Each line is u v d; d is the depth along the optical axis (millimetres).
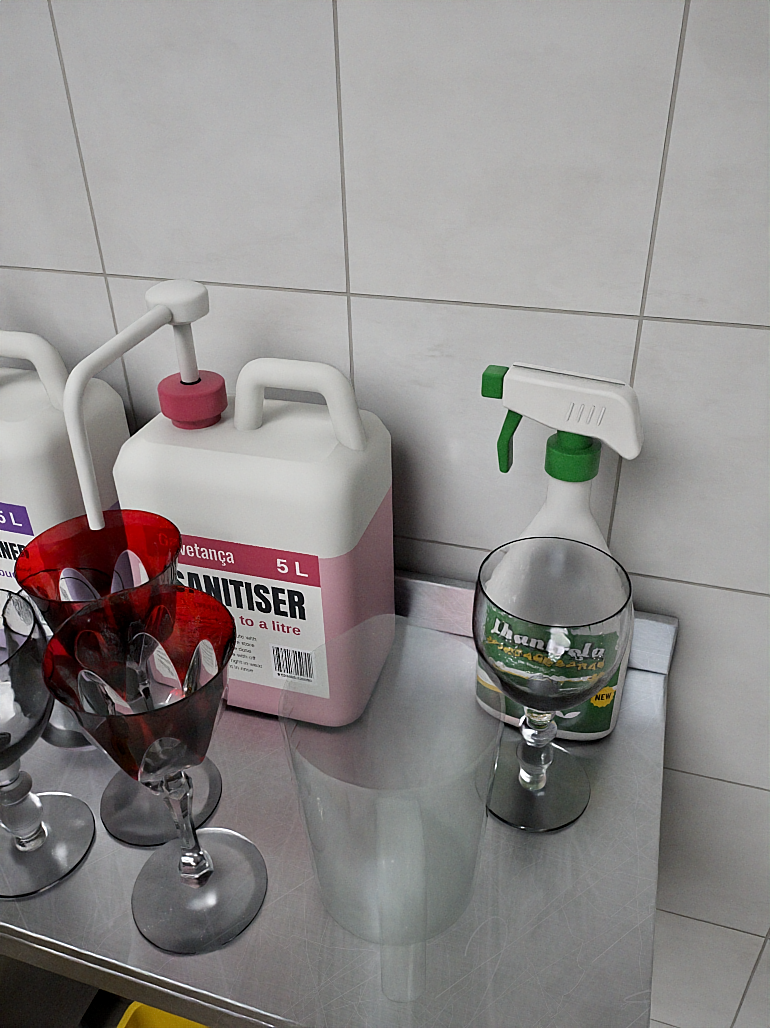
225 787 572
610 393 469
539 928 481
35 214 631
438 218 539
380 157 530
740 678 653
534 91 483
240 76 531
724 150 469
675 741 707
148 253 618
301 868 518
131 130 572
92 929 487
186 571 566
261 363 527
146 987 474
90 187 605
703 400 547
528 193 514
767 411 538
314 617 554
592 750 592
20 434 567
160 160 577
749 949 817
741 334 518
